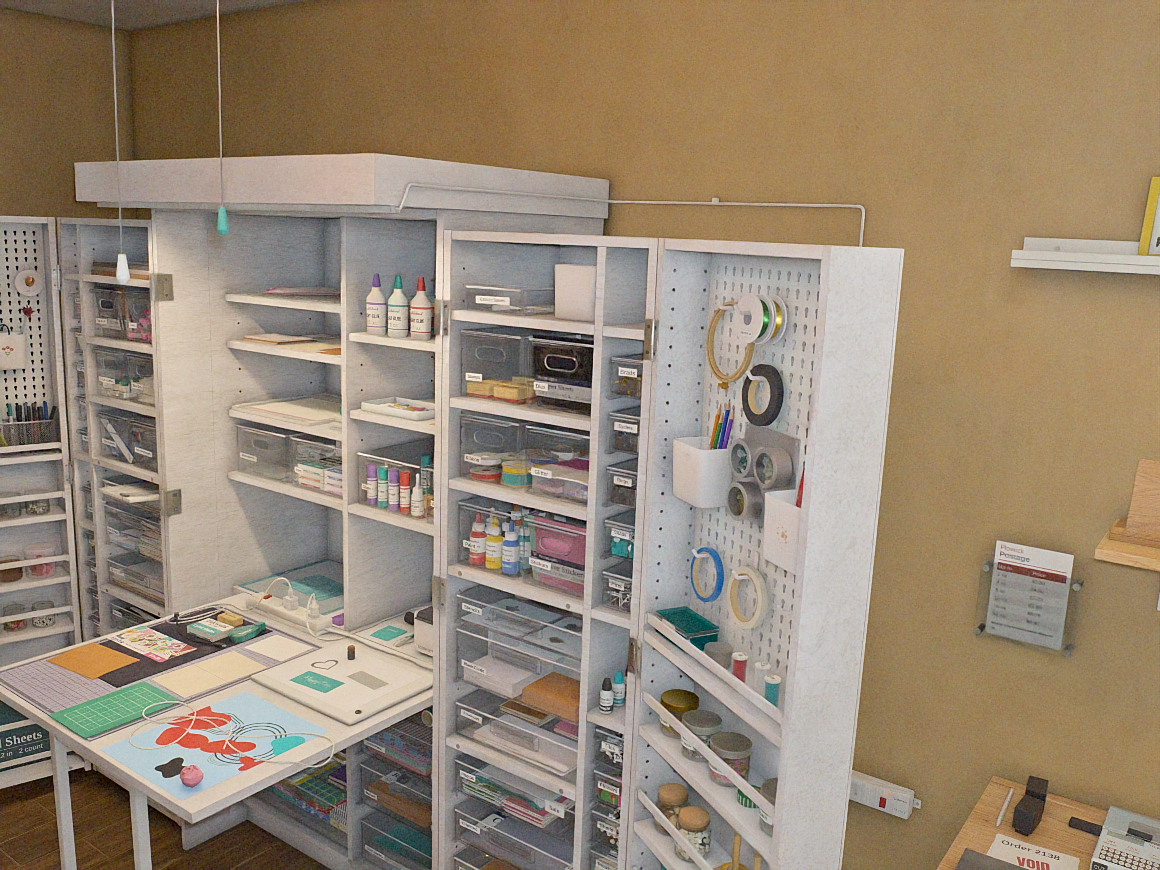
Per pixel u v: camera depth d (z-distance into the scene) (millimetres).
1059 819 1850
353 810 2685
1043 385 1869
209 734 2029
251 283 2771
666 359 1689
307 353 2535
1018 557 1908
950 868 1693
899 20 1931
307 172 1867
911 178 1960
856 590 1382
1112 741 1880
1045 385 1867
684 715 1717
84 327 2791
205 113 3249
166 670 2304
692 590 1798
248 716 2111
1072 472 1860
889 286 1303
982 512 1968
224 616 2565
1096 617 1869
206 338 2681
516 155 2524
